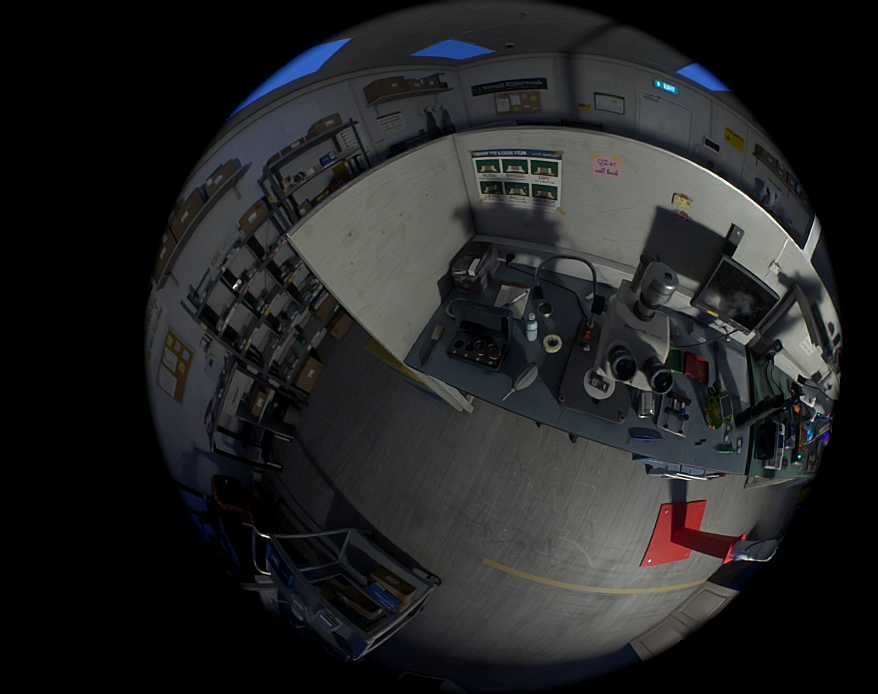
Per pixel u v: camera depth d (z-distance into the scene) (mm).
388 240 489
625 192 451
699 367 514
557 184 534
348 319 1885
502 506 1030
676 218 412
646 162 335
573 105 1654
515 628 501
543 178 535
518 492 1062
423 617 569
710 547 298
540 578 740
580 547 814
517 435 1235
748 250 288
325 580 635
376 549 782
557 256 506
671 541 628
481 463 1179
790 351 286
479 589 733
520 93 1724
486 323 670
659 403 500
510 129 419
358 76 575
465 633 483
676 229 443
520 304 739
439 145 470
